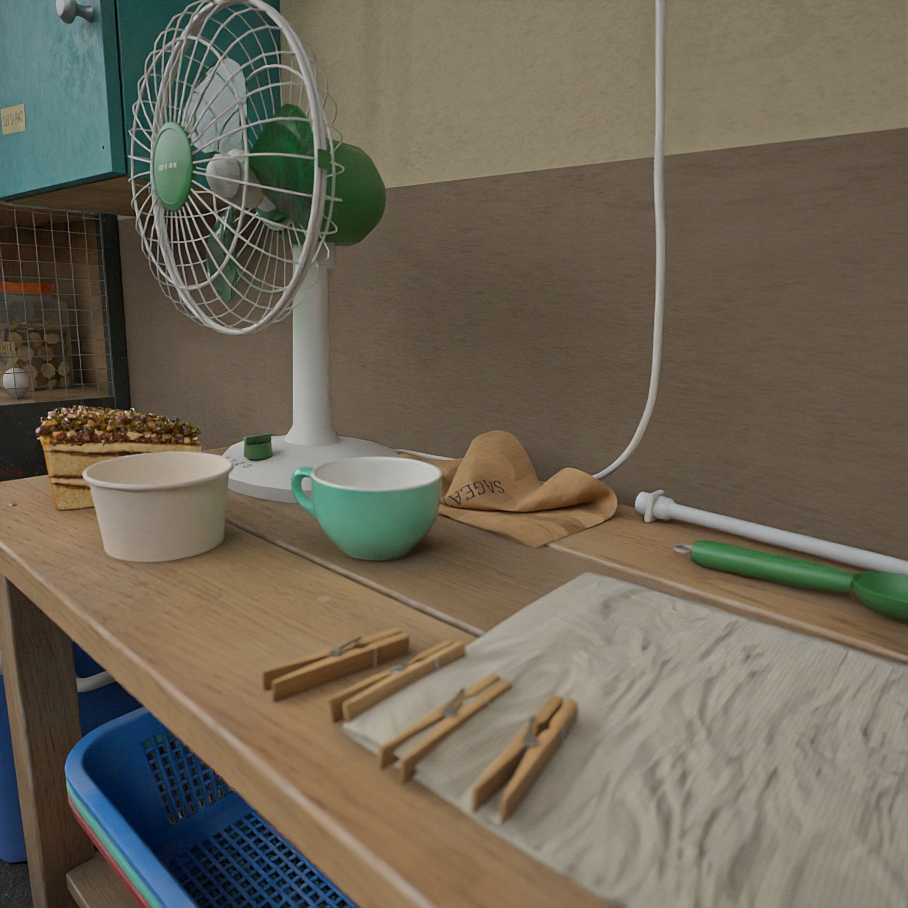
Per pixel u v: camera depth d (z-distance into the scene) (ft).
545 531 1.690
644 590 1.340
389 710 0.905
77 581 1.332
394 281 2.659
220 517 1.534
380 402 2.816
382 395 2.802
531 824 0.744
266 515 1.768
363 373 2.862
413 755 0.803
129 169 2.545
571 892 0.668
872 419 1.633
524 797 0.784
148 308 4.106
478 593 1.343
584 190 2.056
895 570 1.456
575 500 1.858
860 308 1.617
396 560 1.497
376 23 2.526
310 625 1.189
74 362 4.961
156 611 1.220
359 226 2.002
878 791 0.804
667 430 1.989
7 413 3.956
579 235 2.089
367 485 1.666
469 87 2.285
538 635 1.137
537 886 0.674
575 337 2.151
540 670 1.030
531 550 1.586
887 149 1.536
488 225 2.315
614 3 1.910
